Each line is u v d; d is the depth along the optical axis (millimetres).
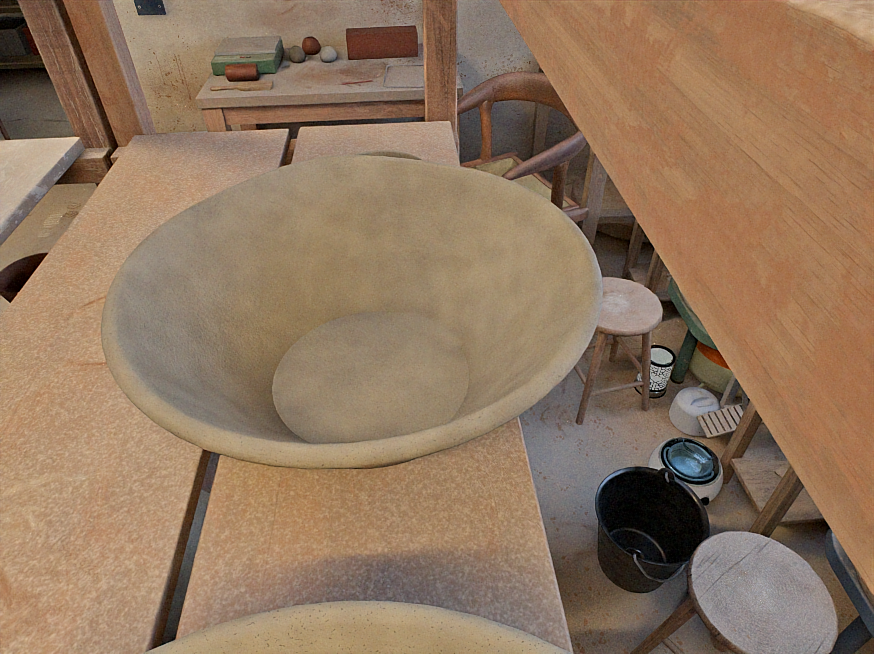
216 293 452
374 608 225
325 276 516
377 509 394
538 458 2129
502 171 2667
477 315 484
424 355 485
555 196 2291
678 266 151
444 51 819
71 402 469
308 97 2678
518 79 2542
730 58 122
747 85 117
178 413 298
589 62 210
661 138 156
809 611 1300
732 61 122
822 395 101
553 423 2248
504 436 438
